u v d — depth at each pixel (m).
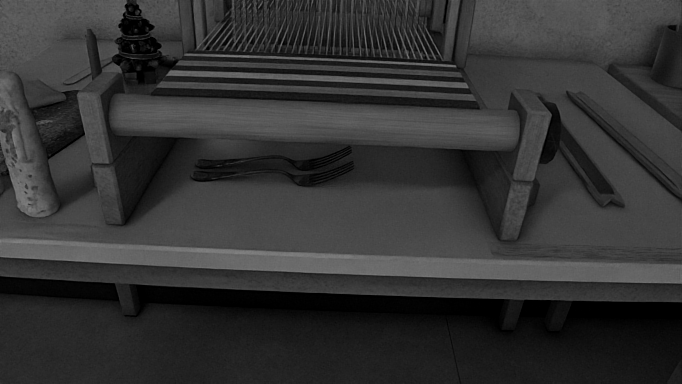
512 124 0.475
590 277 0.510
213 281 0.567
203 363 1.302
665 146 0.746
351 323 1.445
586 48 1.085
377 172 0.638
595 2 1.034
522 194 0.497
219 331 1.397
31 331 1.354
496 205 0.535
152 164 0.596
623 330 1.453
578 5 1.038
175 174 0.614
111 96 0.474
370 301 1.458
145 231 0.516
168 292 1.449
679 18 0.989
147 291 1.449
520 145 0.472
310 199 0.580
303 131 0.476
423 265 0.503
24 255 0.503
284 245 0.507
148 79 0.855
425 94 0.503
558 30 1.067
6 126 0.476
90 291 1.453
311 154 0.671
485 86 0.923
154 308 1.456
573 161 0.671
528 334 1.432
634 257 0.513
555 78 0.984
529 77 0.980
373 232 0.532
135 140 0.540
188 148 0.671
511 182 0.495
